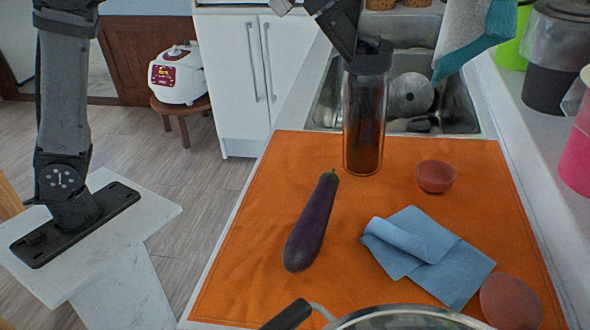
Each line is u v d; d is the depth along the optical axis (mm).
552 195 534
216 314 484
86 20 511
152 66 2170
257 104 1950
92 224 624
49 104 504
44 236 607
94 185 723
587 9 586
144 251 715
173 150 2363
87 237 616
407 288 500
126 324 710
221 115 2030
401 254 527
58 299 527
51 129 521
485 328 274
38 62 528
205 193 2020
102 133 2571
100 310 670
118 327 706
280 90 1879
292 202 643
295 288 508
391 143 767
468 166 696
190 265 1644
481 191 641
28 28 3255
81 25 461
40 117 567
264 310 485
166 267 1643
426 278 501
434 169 666
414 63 1155
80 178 571
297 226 541
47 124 517
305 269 501
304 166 721
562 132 634
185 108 2228
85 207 610
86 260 578
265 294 503
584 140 488
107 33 2595
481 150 732
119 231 623
